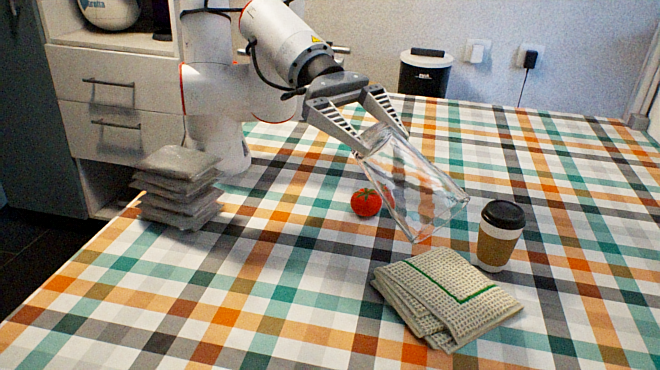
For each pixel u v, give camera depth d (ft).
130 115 5.707
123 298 2.248
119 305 2.209
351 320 2.195
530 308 2.316
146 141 5.844
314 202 3.047
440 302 2.217
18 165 6.481
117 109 5.704
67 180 6.428
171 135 5.725
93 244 2.582
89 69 5.514
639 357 2.087
